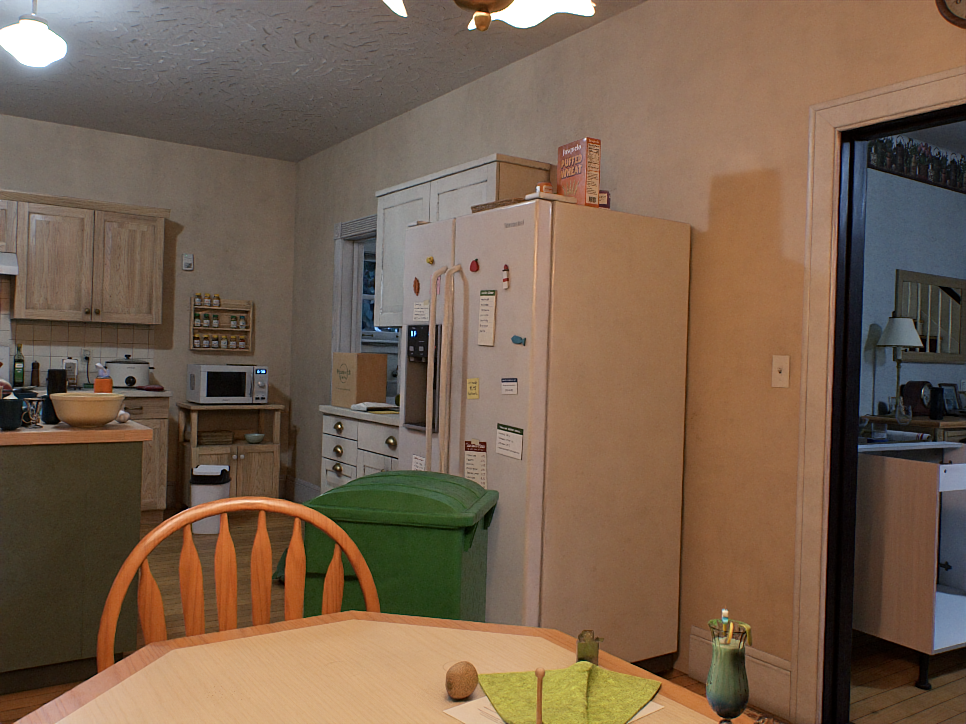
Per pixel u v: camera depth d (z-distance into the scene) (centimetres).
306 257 652.7
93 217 560.1
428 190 434.6
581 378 289.0
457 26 383.9
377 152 555.1
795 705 281.5
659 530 312.4
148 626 145.3
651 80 347.2
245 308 653.0
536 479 278.7
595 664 128.4
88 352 589.0
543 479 281.9
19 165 563.8
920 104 251.2
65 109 541.1
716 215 317.1
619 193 361.5
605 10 361.2
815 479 277.4
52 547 289.9
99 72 465.0
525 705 111.8
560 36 392.0
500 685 118.7
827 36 279.8
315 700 112.8
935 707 298.9
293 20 382.9
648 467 308.4
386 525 238.3
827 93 279.3
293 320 672.2
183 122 563.6
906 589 319.3
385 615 150.4
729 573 308.0
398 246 460.6
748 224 304.7
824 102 277.8
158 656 127.1
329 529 163.0
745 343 304.5
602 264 293.5
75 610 294.5
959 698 307.8
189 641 134.0
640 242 303.7
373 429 414.5
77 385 584.8
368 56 426.5
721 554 311.3
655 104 344.9
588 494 291.9
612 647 300.0
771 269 296.0
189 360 630.0
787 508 288.2
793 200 289.2
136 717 106.0
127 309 573.8
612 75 367.0
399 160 529.1
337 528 163.8
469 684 113.9
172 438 624.1
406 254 349.5
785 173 292.2
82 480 294.9
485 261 300.5
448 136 480.4
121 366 574.9
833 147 275.2
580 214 287.2
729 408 309.8
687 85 330.7
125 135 601.2
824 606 275.1
